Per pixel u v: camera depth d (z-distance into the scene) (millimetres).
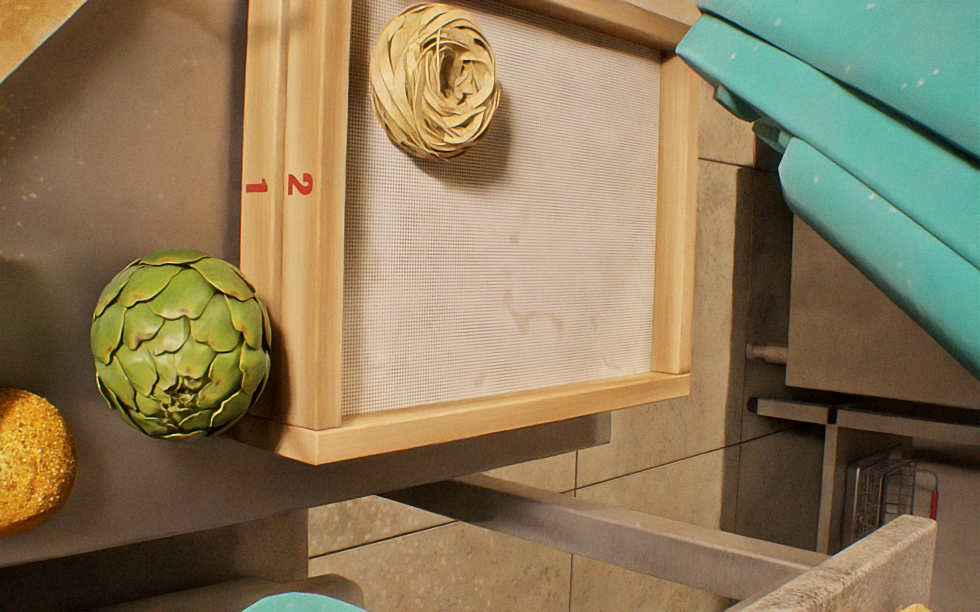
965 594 2545
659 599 2106
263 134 547
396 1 577
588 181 729
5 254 472
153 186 532
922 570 658
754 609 502
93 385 513
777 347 2263
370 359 582
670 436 2087
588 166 728
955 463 2567
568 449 831
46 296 490
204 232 559
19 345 480
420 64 543
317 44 510
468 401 636
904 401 2524
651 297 802
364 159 568
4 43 435
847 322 2040
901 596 627
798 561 664
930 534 665
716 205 2170
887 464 2335
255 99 553
